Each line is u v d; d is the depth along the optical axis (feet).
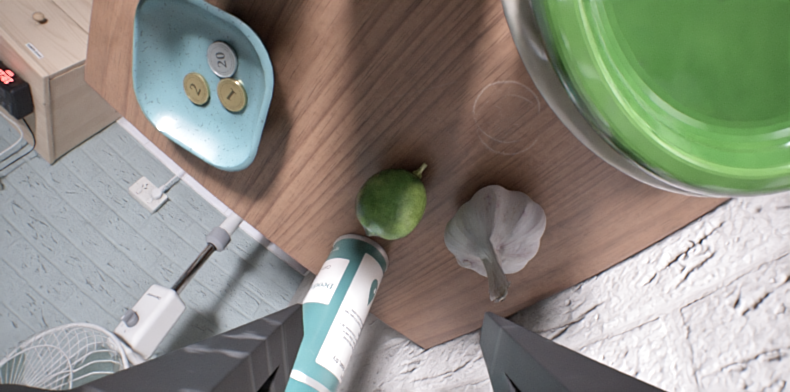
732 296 0.526
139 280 3.090
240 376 0.185
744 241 0.564
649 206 0.670
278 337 0.245
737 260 0.557
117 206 3.288
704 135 0.164
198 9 0.626
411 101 0.681
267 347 0.225
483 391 0.909
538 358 0.214
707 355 0.502
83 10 2.739
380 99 0.694
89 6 2.808
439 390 1.064
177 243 3.559
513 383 0.247
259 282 3.971
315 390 0.619
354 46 0.642
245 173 0.910
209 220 3.960
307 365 0.644
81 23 2.665
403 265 0.957
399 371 1.310
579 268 0.813
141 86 0.733
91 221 3.024
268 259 4.207
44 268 2.506
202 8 0.572
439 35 0.594
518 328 0.267
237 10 0.648
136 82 0.718
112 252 3.034
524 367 0.226
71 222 2.872
